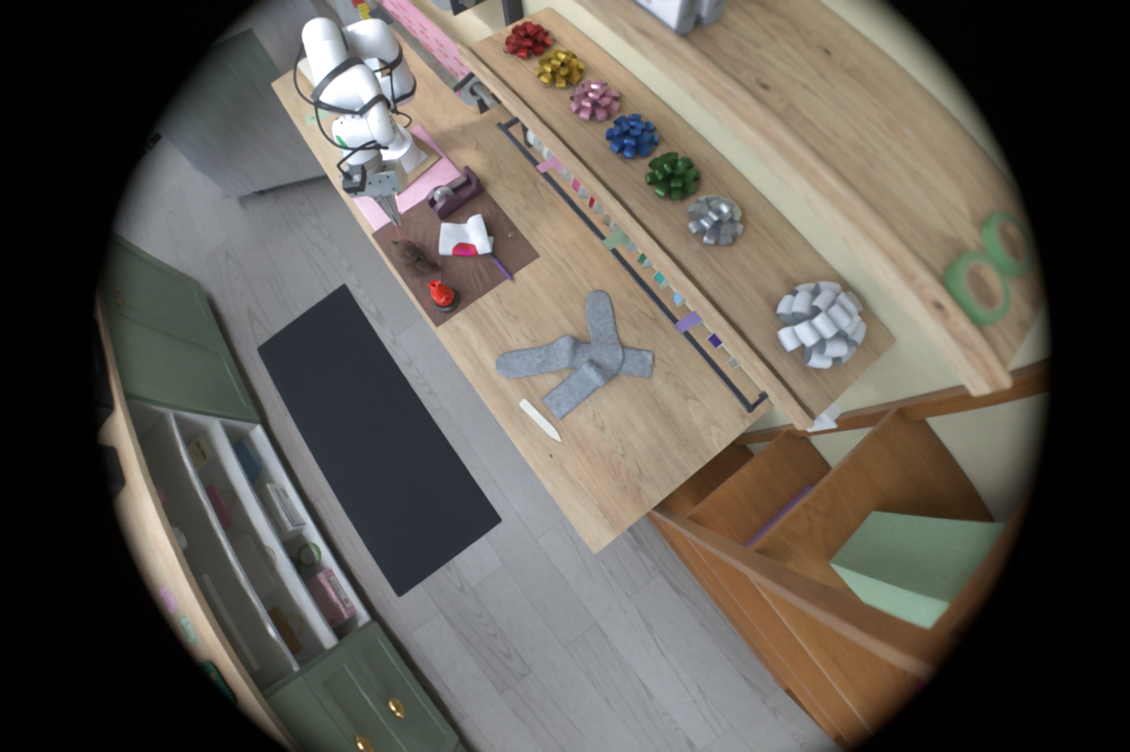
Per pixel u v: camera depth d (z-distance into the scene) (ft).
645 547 6.057
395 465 6.355
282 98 4.470
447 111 4.322
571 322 3.723
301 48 2.478
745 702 5.481
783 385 1.906
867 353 1.936
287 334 6.899
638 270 3.834
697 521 3.214
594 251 3.887
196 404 5.006
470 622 5.834
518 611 5.867
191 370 5.343
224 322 7.019
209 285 7.209
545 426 3.491
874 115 1.100
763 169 2.047
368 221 4.007
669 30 1.102
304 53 5.646
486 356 3.660
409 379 6.715
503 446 6.439
